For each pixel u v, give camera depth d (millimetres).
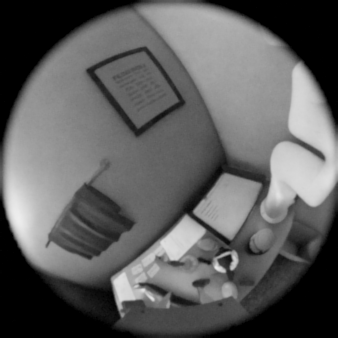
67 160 234
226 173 564
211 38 165
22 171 121
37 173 168
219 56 218
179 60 329
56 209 225
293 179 116
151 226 473
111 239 290
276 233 210
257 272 159
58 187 226
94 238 262
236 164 627
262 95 227
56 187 221
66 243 200
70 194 256
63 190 238
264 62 129
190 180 532
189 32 177
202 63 288
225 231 335
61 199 236
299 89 58
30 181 149
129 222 331
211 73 306
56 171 215
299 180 100
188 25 147
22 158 117
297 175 105
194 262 304
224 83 307
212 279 226
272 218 250
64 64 115
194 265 294
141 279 329
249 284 120
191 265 288
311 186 72
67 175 242
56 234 179
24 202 127
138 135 331
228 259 210
